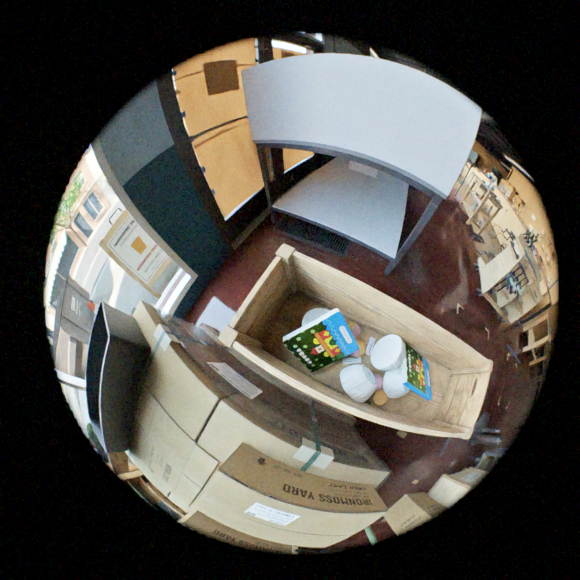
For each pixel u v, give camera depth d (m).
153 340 0.403
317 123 0.498
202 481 0.189
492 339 0.895
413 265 1.284
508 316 0.817
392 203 1.311
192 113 0.344
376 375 0.472
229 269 1.308
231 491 0.119
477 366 0.307
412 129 0.303
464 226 1.613
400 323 0.416
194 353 0.517
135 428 0.225
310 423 0.516
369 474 0.230
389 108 0.269
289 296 0.635
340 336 0.444
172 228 0.725
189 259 0.971
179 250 0.854
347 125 0.450
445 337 0.327
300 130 0.569
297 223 1.488
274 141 0.693
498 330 0.916
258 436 0.304
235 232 1.382
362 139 0.486
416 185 0.541
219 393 0.376
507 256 0.594
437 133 0.237
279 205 1.281
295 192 1.360
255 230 1.476
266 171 0.976
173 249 0.804
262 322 0.509
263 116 0.528
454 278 1.224
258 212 1.521
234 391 0.457
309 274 0.469
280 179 1.504
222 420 0.318
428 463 0.511
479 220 1.448
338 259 1.313
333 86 0.264
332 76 0.206
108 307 0.276
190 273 1.045
